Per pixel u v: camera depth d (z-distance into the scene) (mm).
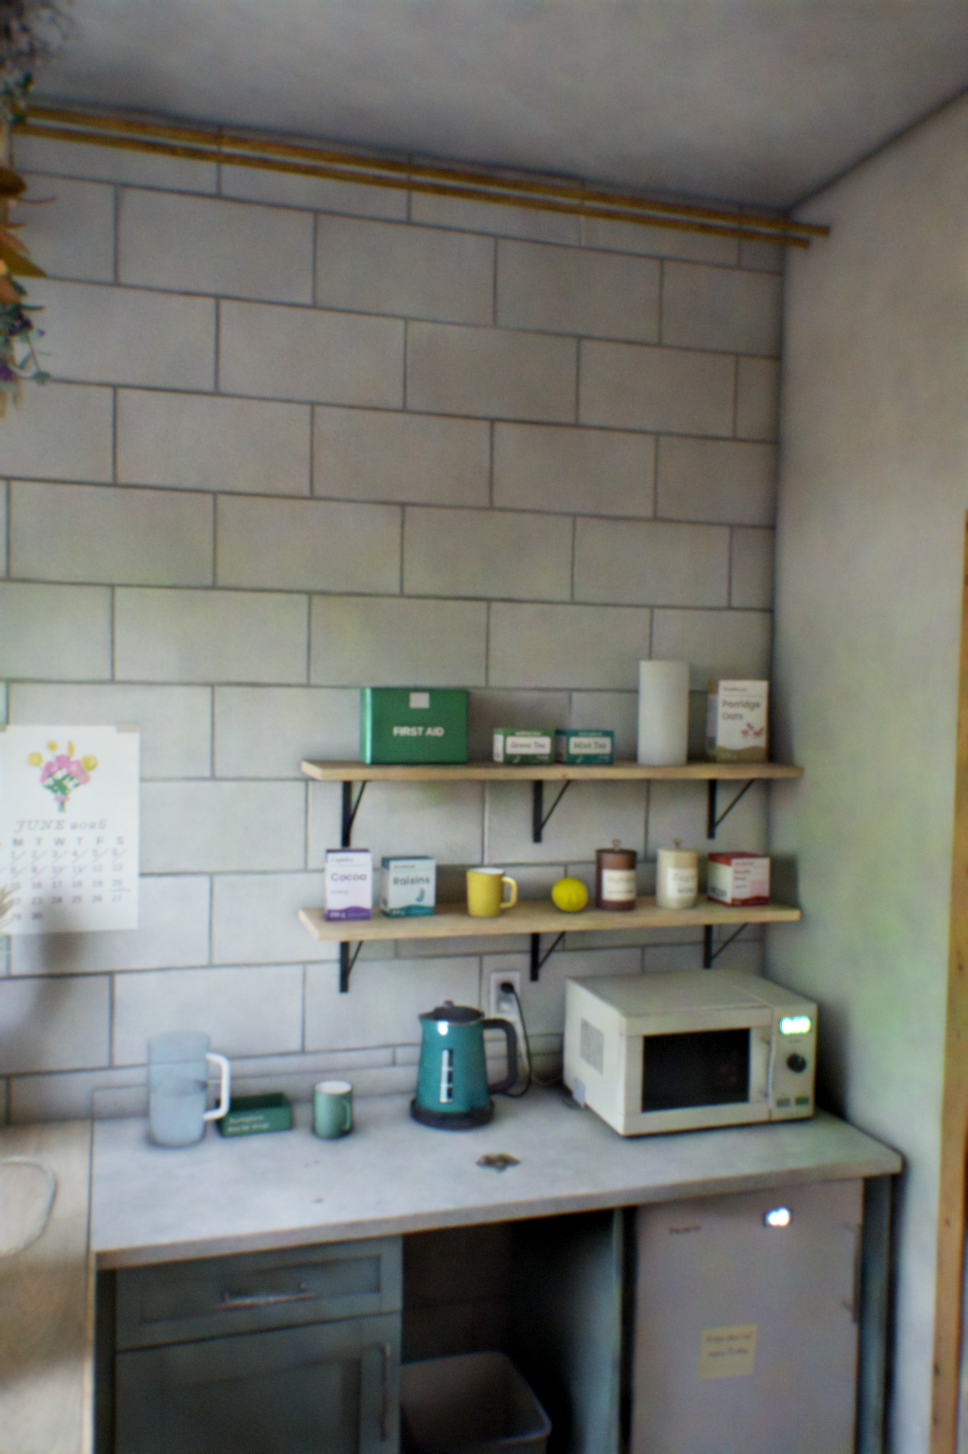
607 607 2783
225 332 2496
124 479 2450
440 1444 2522
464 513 2669
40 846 2434
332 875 2467
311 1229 2029
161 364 2461
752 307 2856
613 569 2783
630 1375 2313
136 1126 2449
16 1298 1773
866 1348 2458
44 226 2381
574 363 2729
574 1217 2423
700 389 2826
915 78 2223
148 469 2463
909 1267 2407
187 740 2514
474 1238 2762
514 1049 2543
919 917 2384
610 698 2797
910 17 2020
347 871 2473
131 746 2478
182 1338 1993
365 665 2619
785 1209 2383
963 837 2241
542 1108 2600
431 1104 2486
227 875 2553
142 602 2473
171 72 2258
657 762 2659
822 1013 2704
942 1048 2316
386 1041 2676
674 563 2829
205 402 2491
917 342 2401
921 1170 2373
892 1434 2455
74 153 2391
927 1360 2353
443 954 2706
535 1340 2637
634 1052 2415
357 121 2443
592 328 2738
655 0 1985
